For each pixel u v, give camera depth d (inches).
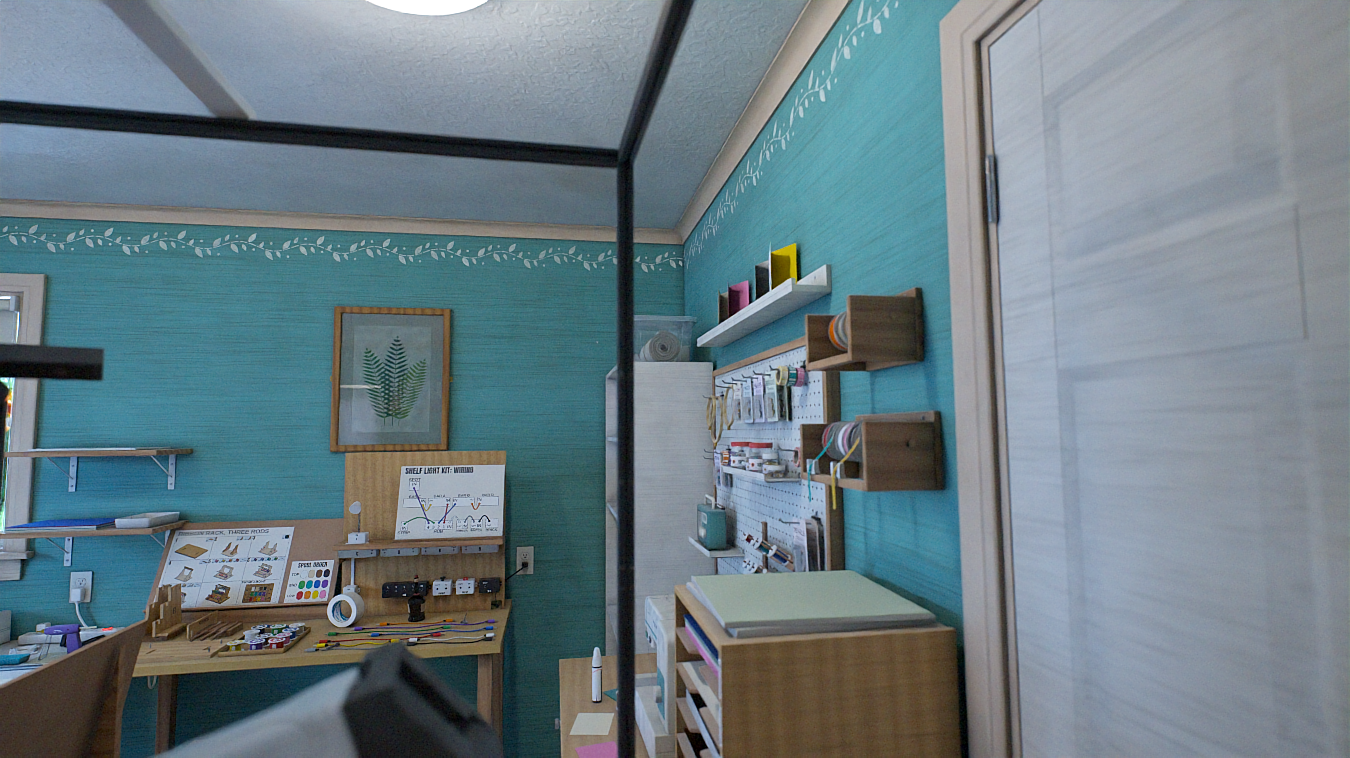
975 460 36.47
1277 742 21.77
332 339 110.73
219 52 63.48
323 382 109.97
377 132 31.37
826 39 58.28
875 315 42.16
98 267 105.43
